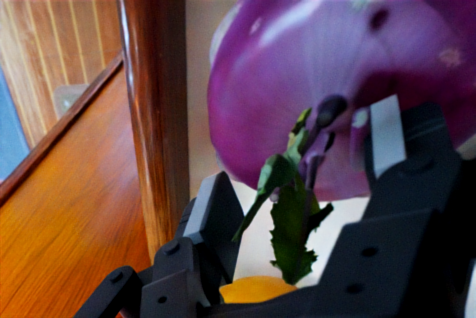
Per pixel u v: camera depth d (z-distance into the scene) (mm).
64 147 826
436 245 78
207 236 126
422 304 72
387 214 87
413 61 143
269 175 125
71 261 588
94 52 1166
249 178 198
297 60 152
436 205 82
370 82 149
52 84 1277
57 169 774
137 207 639
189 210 148
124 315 135
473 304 274
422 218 75
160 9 196
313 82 154
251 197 275
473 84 146
